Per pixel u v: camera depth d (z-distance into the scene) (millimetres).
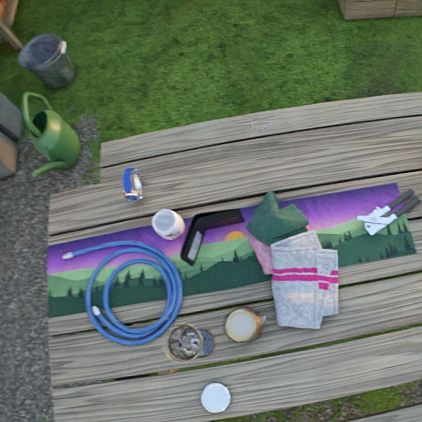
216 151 1360
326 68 2029
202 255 939
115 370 853
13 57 2060
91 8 2178
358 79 2012
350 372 868
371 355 880
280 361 872
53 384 836
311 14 2156
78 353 861
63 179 1806
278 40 2085
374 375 867
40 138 1584
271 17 2142
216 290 915
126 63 2028
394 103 1439
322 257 920
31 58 1836
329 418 1522
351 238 961
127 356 864
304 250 896
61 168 1808
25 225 1730
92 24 2131
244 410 838
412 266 944
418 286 930
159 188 989
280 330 893
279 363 871
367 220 952
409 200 996
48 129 1603
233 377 859
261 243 912
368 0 2011
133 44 2072
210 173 1004
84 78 1997
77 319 885
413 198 998
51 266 920
